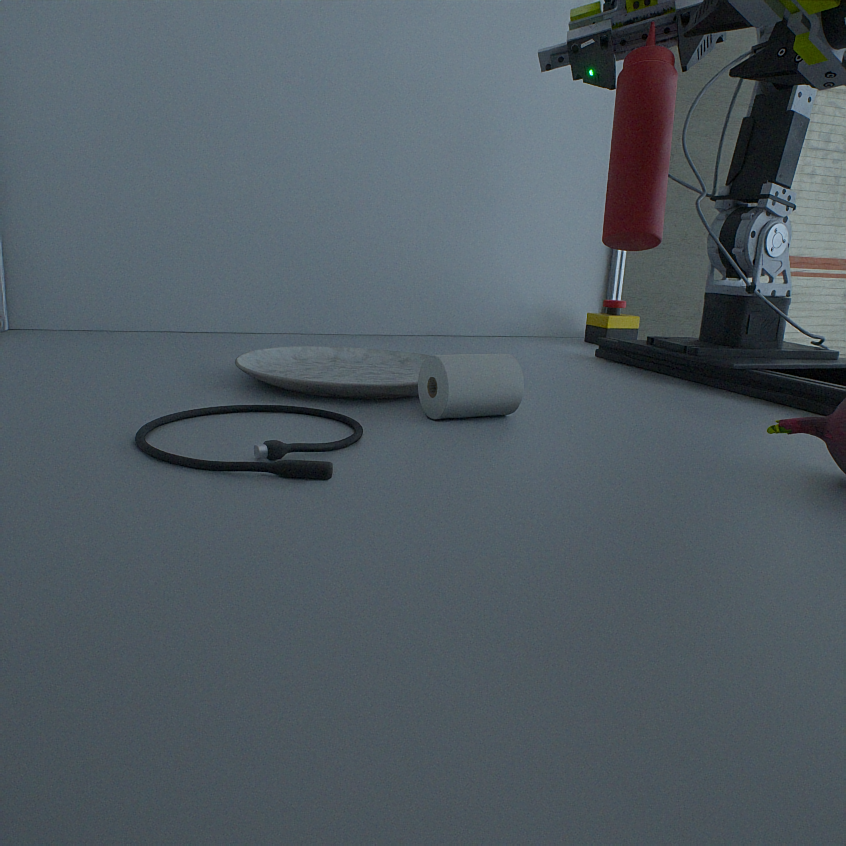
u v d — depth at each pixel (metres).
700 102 3.072
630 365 1.080
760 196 0.923
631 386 0.900
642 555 0.381
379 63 1.188
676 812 0.205
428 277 1.300
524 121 1.297
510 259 1.348
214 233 1.159
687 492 0.491
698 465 0.559
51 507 0.403
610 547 0.389
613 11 0.729
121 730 0.226
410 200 1.257
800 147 0.925
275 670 0.261
